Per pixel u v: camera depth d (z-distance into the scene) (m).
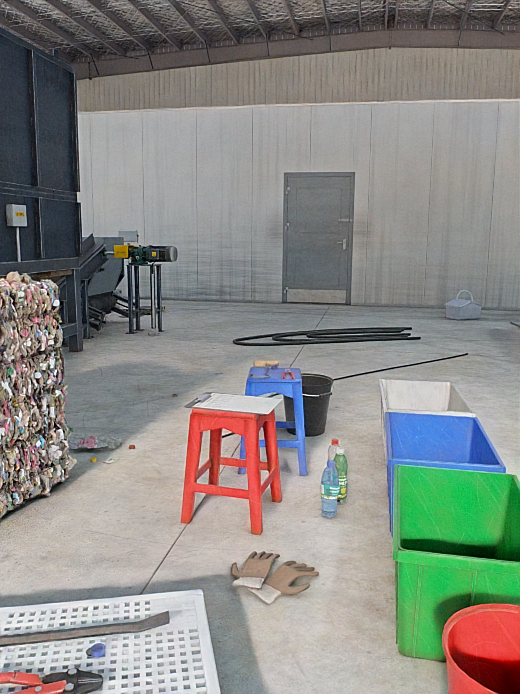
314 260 9.698
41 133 4.766
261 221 9.746
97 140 10.021
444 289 9.391
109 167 10.067
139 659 1.313
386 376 4.697
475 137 8.898
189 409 3.752
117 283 7.410
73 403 3.859
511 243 9.075
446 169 9.060
